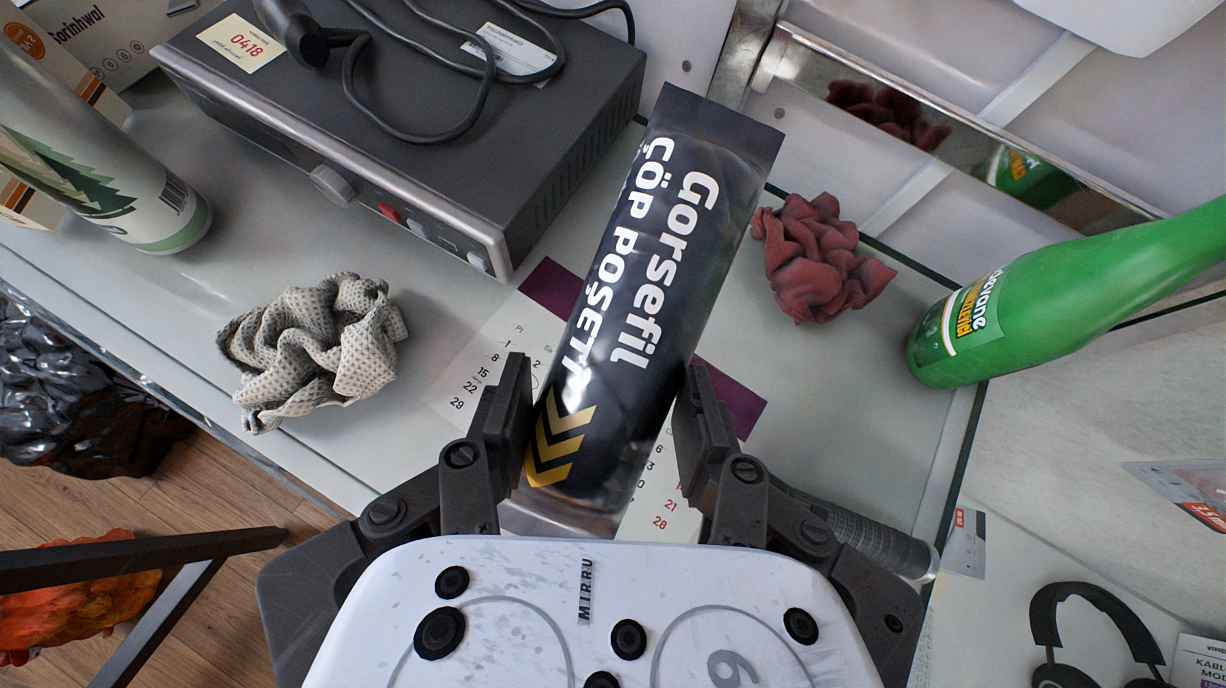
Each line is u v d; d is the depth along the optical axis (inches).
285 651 2.92
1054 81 8.89
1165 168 9.39
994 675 19.82
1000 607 20.82
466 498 3.69
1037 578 21.43
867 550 9.22
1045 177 10.07
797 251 11.39
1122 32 7.12
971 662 19.91
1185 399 11.44
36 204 10.40
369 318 9.24
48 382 34.57
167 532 42.46
